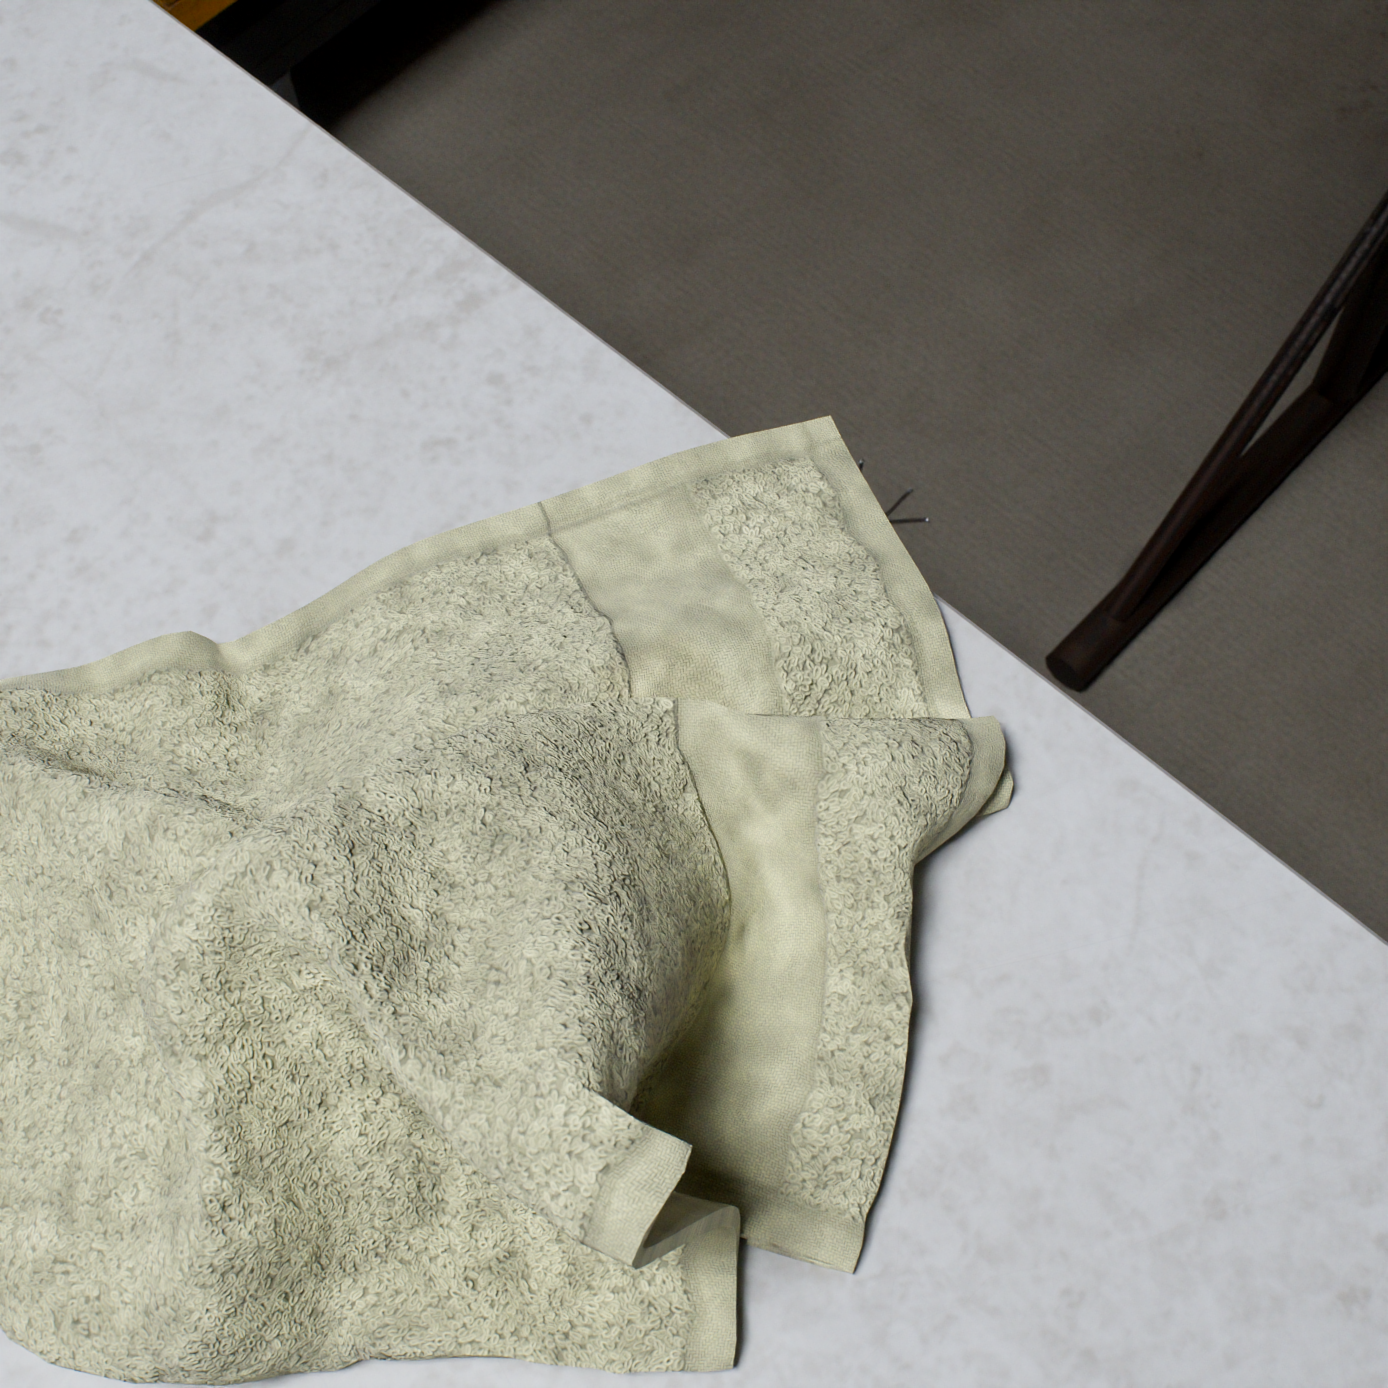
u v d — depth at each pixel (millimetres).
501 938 389
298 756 470
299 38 1420
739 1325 426
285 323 542
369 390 532
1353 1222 432
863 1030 442
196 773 468
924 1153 441
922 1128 443
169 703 479
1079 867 469
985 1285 428
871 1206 436
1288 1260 429
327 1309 413
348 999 402
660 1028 396
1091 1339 423
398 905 391
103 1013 433
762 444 517
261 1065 400
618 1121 357
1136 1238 432
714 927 438
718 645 471
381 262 551
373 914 386
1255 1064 448
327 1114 406
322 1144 406
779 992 452
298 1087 404
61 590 508
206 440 527
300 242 554
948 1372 421
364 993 375
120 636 502
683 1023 439
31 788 440
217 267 551
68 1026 437
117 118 576
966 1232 433
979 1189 437
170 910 391
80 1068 430
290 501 518
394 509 516
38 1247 412
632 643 469
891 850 443
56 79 584
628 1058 377
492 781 415
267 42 1397
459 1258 420
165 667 483
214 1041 394
